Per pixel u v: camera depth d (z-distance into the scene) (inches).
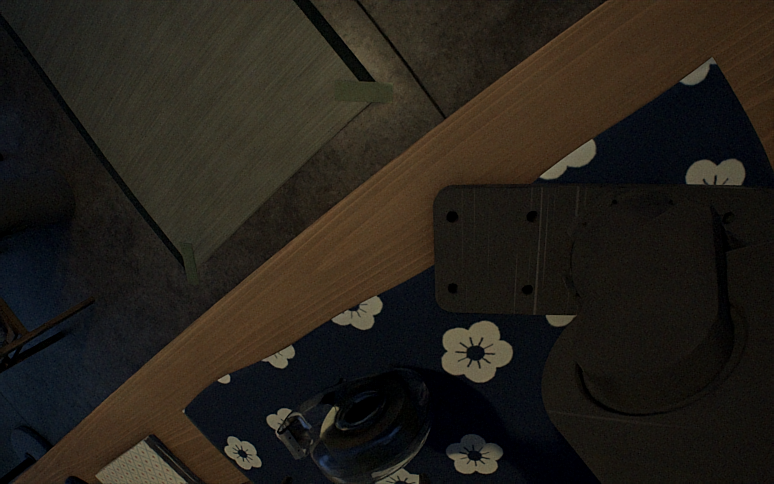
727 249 3.81
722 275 2.91
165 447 12.98
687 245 3.35
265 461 11.83
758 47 5.43
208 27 35.36
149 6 35.69
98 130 42.37
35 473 18.09
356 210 8.12
